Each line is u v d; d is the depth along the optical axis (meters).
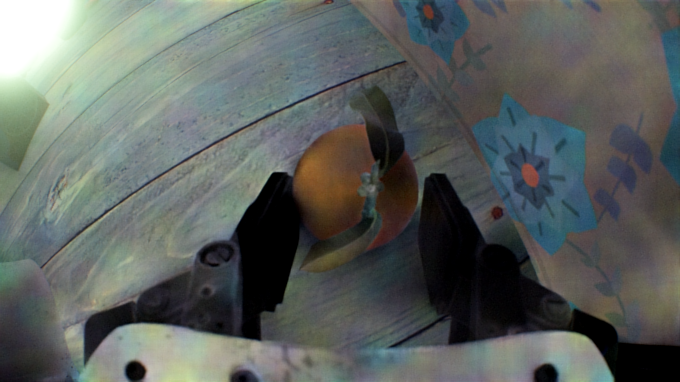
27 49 0.204
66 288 0.127
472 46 0.095
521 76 0.079
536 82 0.073
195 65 0.164
